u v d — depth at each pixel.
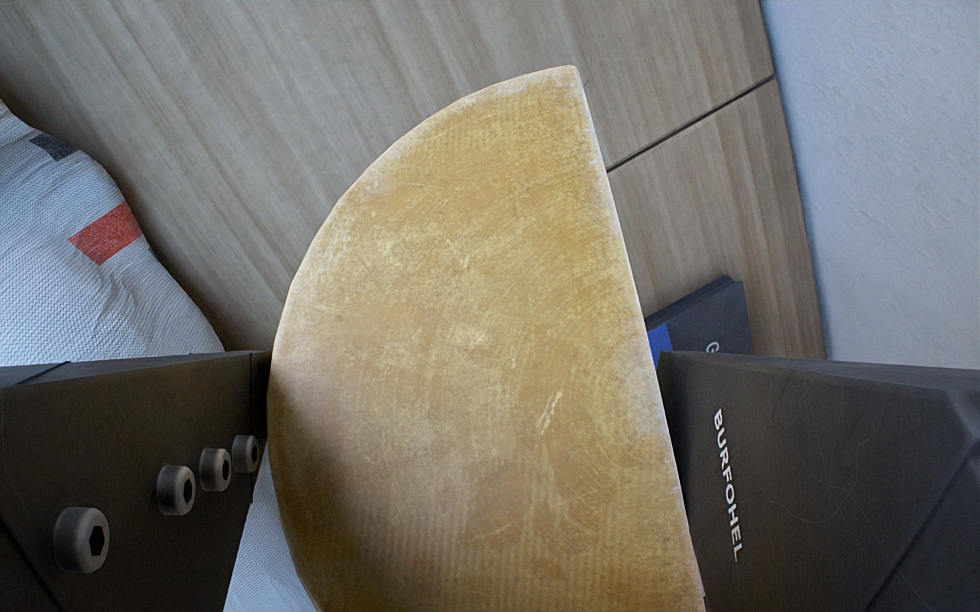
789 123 0.374
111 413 0.074
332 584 0.120
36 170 0.234
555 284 0.133
